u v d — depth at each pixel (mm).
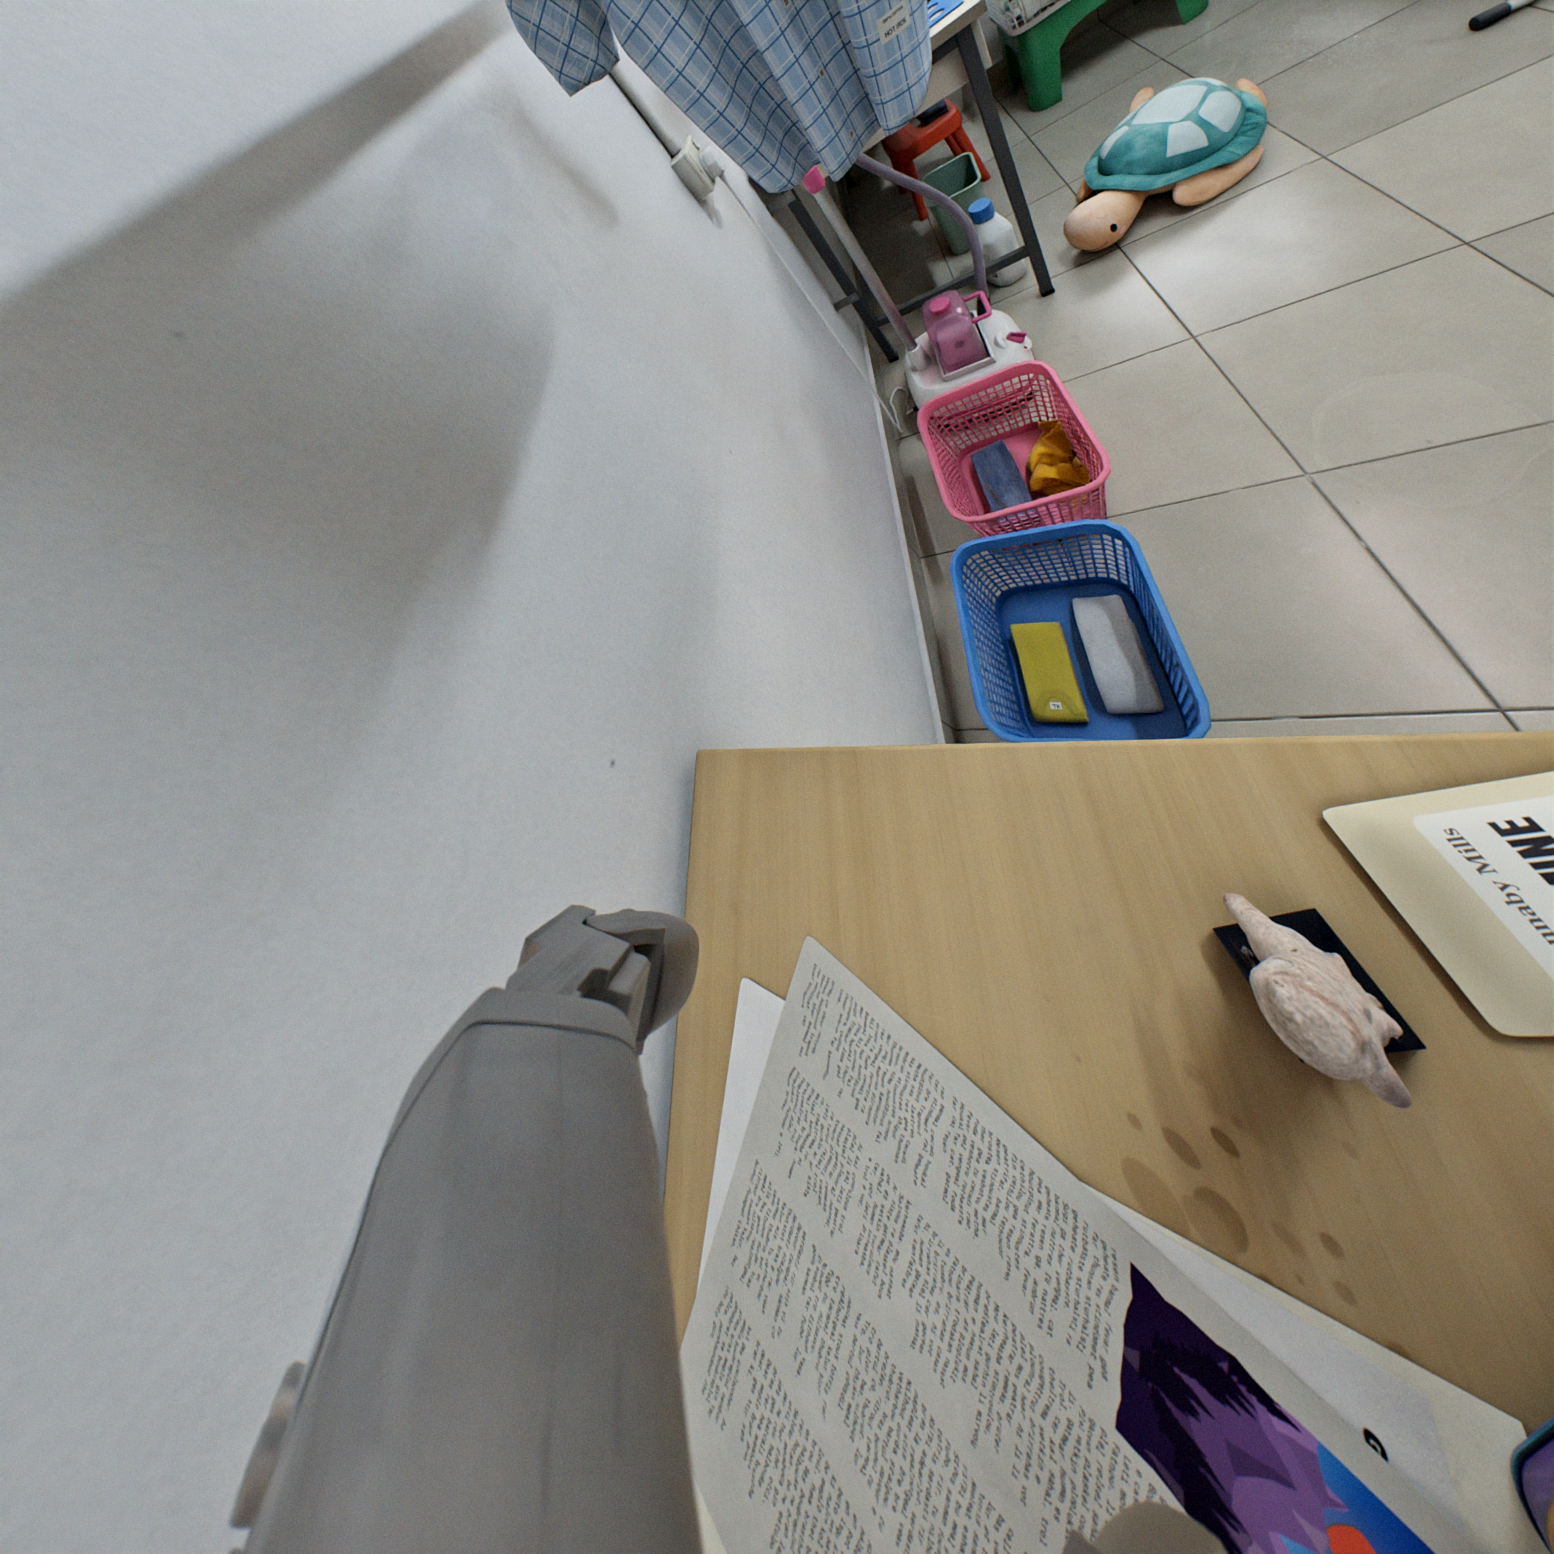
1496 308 902
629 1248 60
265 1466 61
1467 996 195
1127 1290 207
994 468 1278
